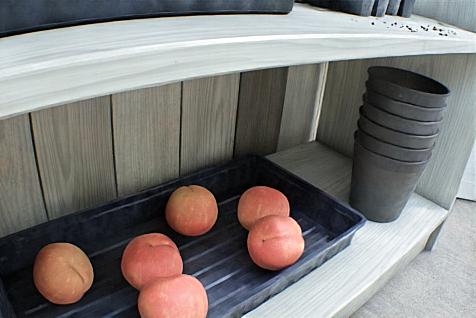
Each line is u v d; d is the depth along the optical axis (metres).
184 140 0.764
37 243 0.528
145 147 0.709
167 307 0.414
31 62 0.140
